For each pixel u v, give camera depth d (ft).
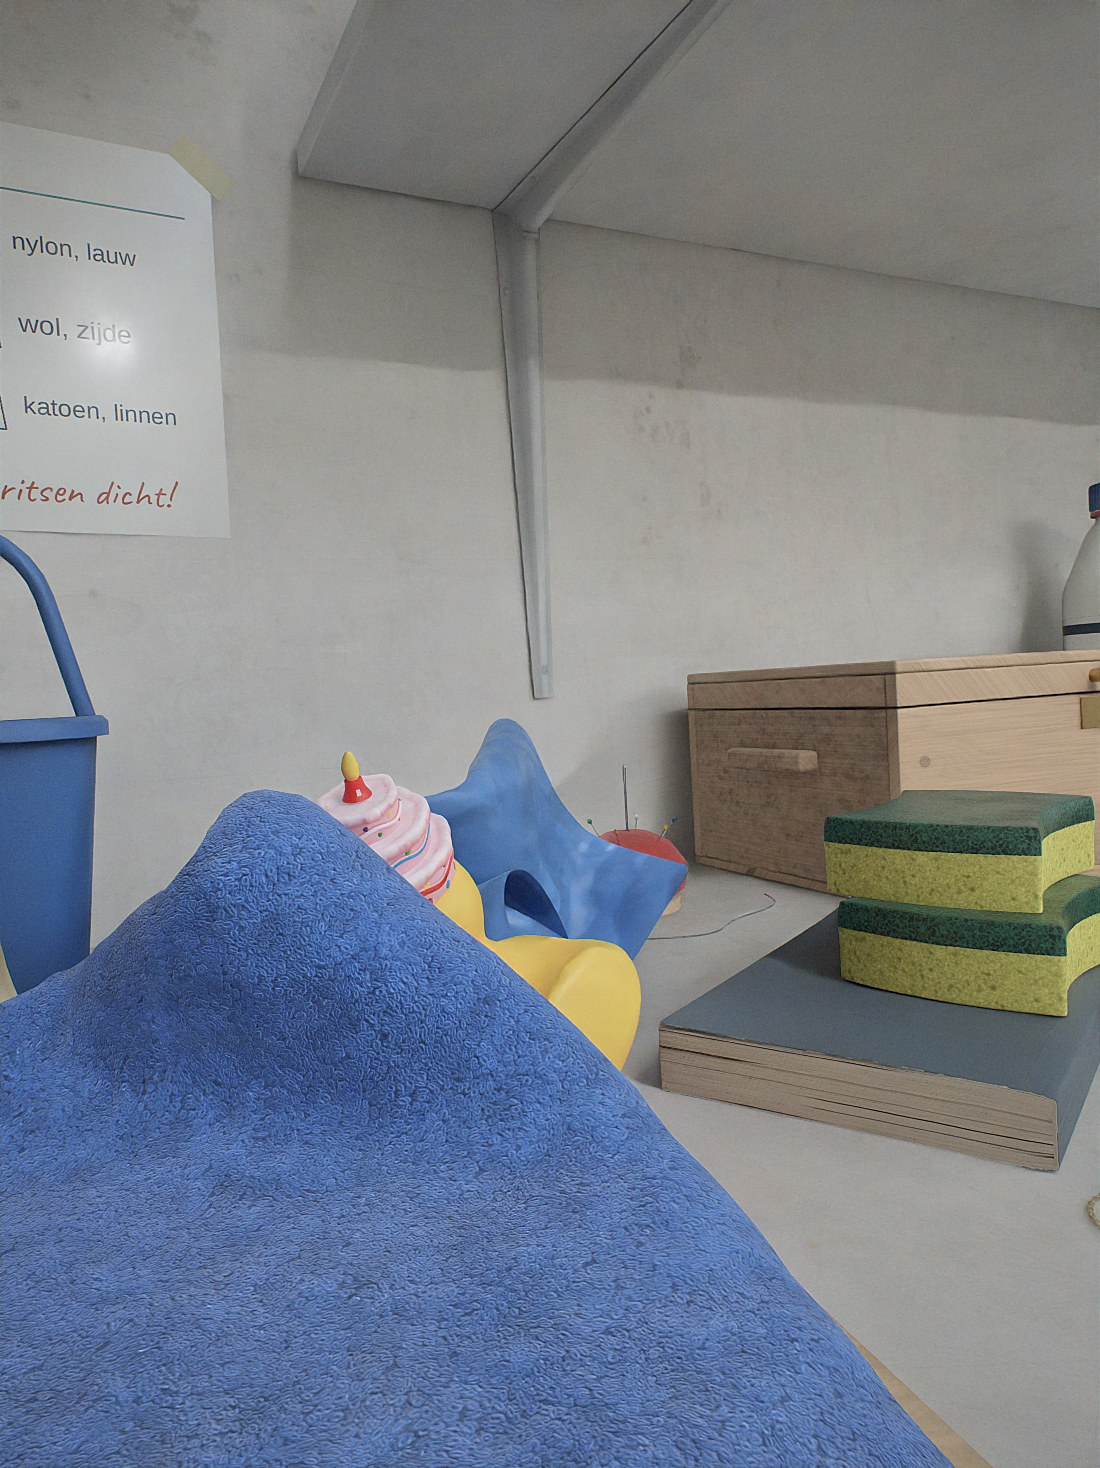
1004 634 2.828
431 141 1.847
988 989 1.014
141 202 1.832
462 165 1.936
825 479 2.539
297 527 1.965
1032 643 2.877
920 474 2.679
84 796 1.370
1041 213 2.300
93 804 1.411
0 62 1.736
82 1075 0.716
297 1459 0.402
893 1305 0.661
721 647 2.409
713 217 2.213
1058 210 2.291
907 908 1.076
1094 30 1.649
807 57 1.666
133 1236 0.580
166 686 1.865
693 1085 1.002
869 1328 0.640
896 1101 0.886
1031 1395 0.576
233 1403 0.438
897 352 2.635
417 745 2.079
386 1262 0.538
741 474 2.426
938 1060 0.891
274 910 0.650
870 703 1.746
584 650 2.247
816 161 2.002
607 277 2.256
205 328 1.883
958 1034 0.951
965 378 2.744
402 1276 0.524
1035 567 2.877
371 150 1.866
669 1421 0.413
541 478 2.148
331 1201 0.600
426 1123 0.635
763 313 2.445
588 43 1.595
